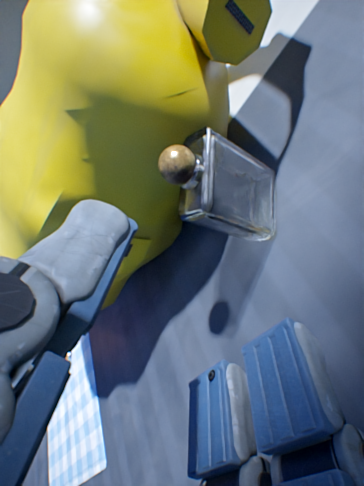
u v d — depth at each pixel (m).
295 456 0.059
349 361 0.130
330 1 0.172
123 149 0.158
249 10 0.133
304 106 0.173
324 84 0.165
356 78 0.151
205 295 0.209
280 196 0.174
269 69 0.201
